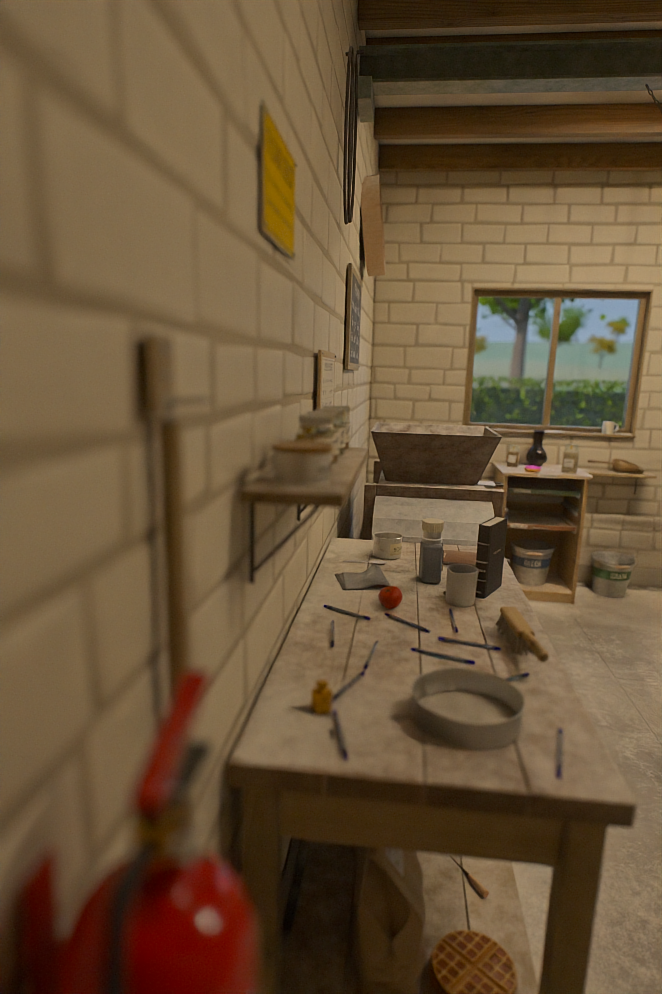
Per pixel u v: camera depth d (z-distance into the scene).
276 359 1.270
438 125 3.464
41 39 0.433
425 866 1.611
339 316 2.371
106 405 0.558
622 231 4.142
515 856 1.026
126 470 0.612
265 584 1.278
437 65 2.481
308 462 0.997
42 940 0.483
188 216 0.732
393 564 2.092
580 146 3.914
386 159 4.061
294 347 1.475
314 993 1.273
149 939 0.423
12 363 0.422
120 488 0.597
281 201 1.190
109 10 0.526
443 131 3.467
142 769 0.448
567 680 1.322
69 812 0.533
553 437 4.461
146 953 0.417
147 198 0.618
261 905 1.083
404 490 2.669
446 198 4.228
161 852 0.441
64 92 0.472
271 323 1.202
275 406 1.294
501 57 2.449
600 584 4.376
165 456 0.654
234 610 1.034
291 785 1.005
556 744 1.089
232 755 1.022
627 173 4.070
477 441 2.690
